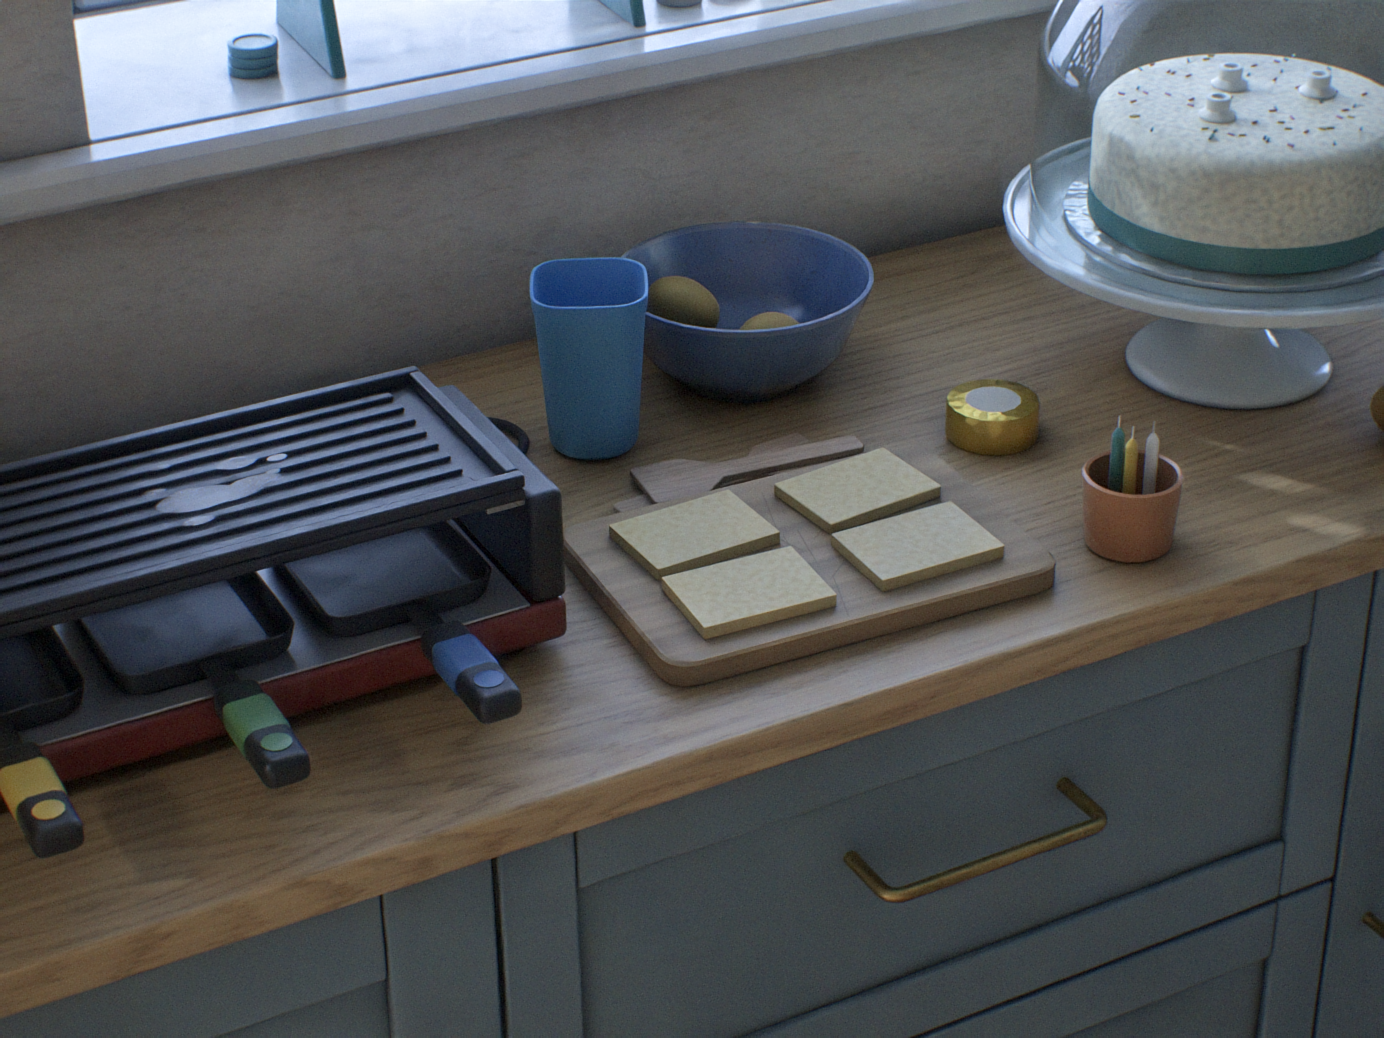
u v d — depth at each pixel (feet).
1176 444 4.885
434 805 3.949
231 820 3.924
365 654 4.121
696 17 5.269
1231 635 4.590
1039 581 4.426
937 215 5.744
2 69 4.614
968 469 4.813
